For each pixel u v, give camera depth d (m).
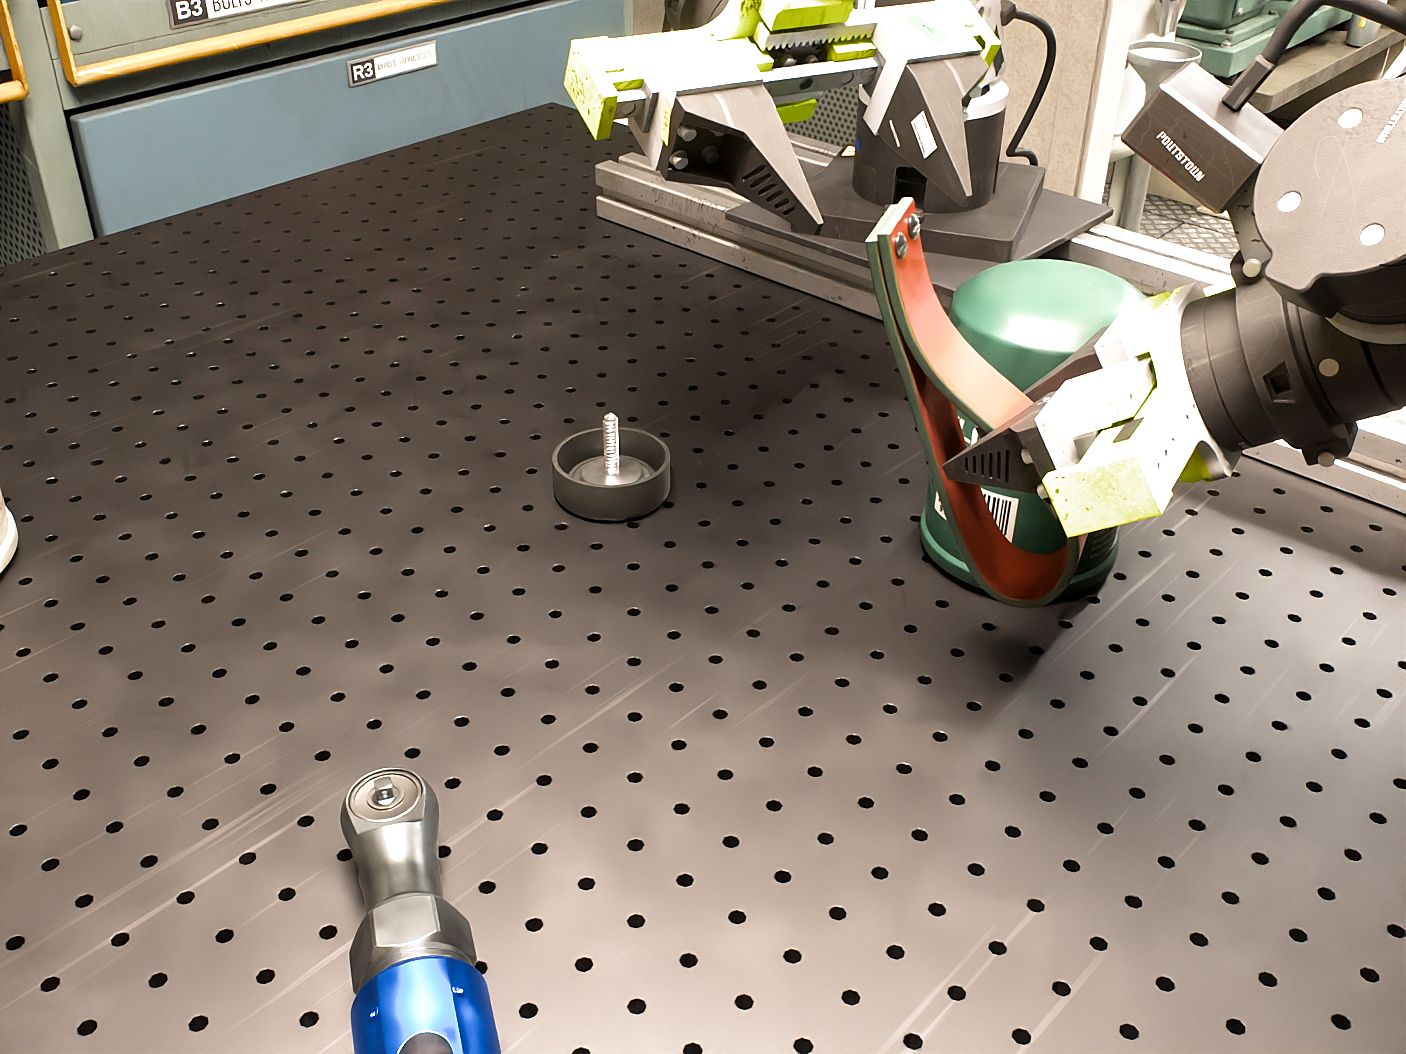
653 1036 0.451
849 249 0.876
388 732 0.570
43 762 0.553
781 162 0.519
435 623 0.630
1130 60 2.545
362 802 0.498
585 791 0.543
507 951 0.479
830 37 0.562
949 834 0.526
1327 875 0.511
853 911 0.495
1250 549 0.686
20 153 1.305
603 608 0.641
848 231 0.884
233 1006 0.459
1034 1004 0.463
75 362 0.838
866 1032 0.453
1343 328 0.425
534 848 0.522
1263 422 0.472
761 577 0.662
